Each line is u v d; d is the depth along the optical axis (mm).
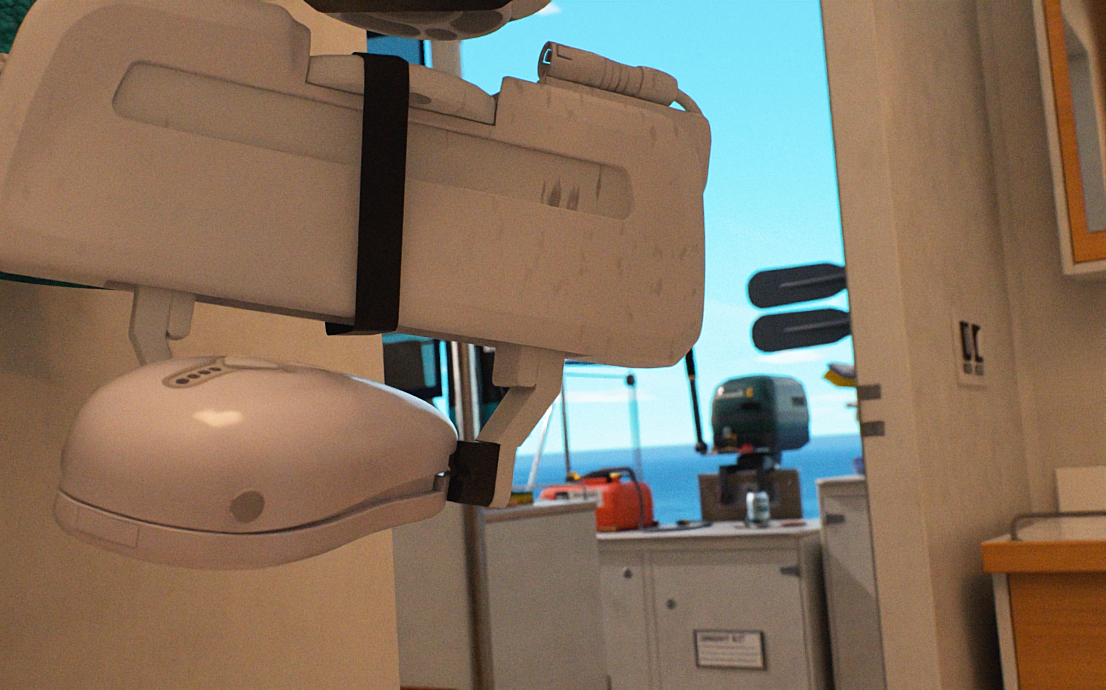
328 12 351
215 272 299
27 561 426
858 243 1390
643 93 363
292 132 310
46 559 433
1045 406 1803
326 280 309
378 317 314
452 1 329
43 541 433
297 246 307
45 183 284
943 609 1353
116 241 290
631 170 345
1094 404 1765
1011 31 1860
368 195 307
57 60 282
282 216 306
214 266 299
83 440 239
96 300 463
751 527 3855
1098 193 1651
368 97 302
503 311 327
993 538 1578
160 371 252
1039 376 1810
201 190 298
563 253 335
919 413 1363
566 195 339
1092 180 1656
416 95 318
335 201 311
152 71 297
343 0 340
